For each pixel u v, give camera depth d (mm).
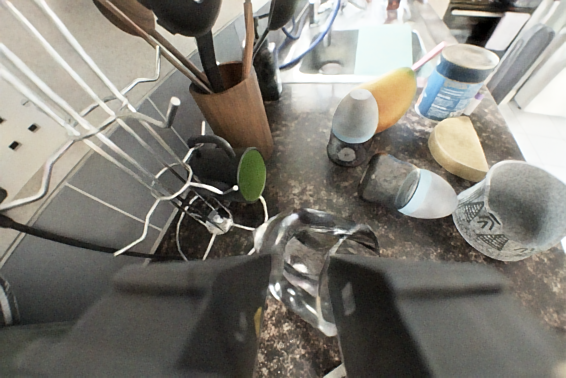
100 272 214
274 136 388
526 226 211
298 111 422
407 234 244
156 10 102
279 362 193
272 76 403
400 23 623
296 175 325
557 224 172
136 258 262
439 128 301
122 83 212
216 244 279
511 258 189
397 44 572
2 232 131
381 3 797
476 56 266
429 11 671
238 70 276
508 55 1025
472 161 255
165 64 263
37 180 152
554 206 179
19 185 135
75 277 187
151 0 95
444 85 291
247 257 84
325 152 344
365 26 627
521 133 1330
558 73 1095
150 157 262
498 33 1112
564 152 1177
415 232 244
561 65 1072
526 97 1363
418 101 361
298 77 501
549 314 168
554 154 1183
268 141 332
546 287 182
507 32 1084
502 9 1036
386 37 591
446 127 299
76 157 181
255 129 286
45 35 136
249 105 251
